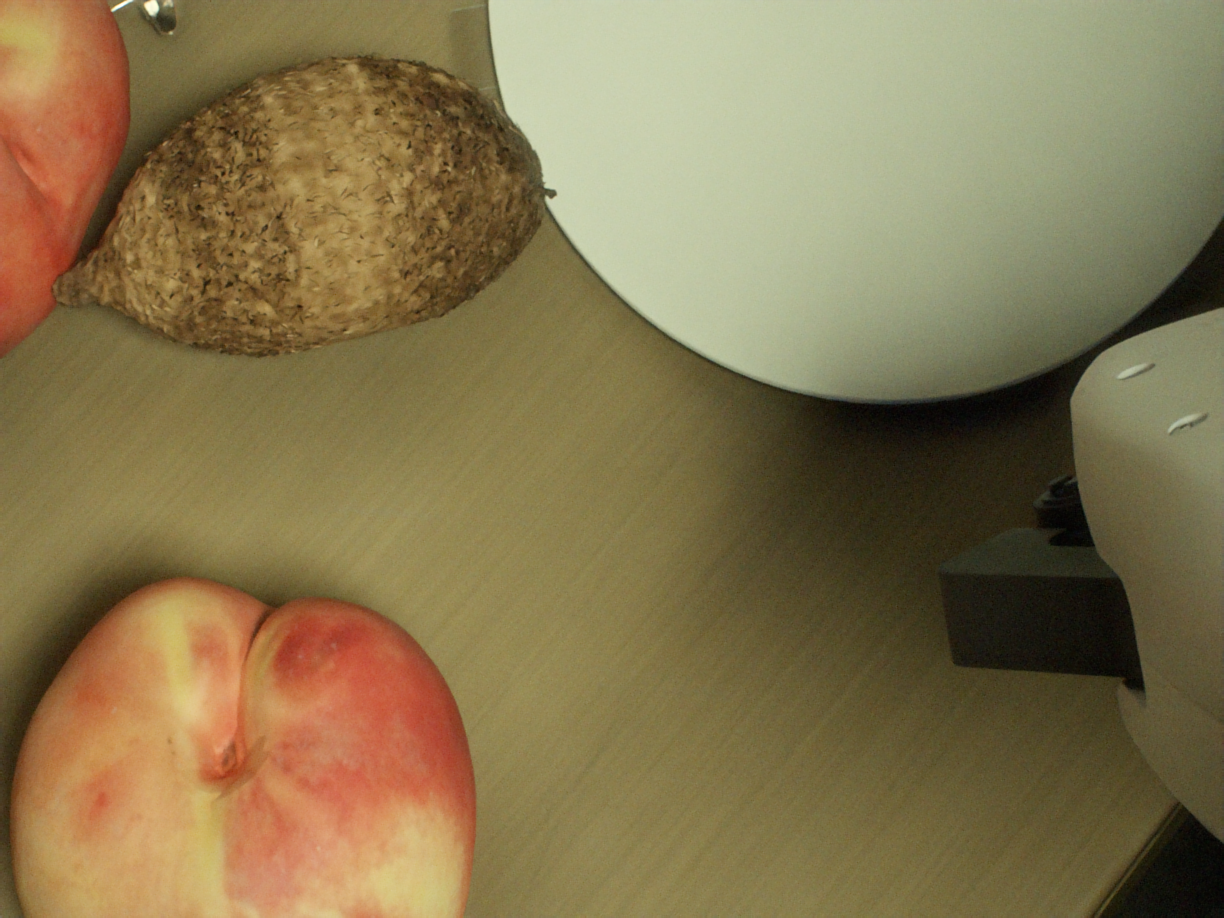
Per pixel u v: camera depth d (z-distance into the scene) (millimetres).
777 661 605
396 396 632
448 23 669
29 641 613
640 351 634
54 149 594
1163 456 335
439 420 630
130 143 660
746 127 647
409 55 666
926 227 633
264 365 636
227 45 669
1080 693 599
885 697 601
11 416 634
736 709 601
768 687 603
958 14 655
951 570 395
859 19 656
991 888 584
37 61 588
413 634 611
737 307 628
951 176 638
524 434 627
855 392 618
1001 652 389
